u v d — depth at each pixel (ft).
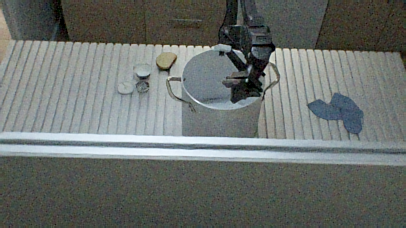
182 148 2.560
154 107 6.400
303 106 6.510
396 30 10.452
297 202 2.807
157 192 2.726
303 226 3.037
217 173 2.574
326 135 6.218
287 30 10.390
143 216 2.943
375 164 2.508
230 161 2.488
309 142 2.580
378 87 6.836
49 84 6.582
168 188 2.692
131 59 6.939
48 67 6.779
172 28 10.388
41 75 6.679
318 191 2.712
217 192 2.724
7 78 6.621
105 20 10.215
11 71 6.704
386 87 6.788
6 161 2.494
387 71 6.986
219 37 6.646
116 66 6.841
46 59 6.874
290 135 6.196
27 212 2.909
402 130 6.317
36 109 6.303
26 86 6.564
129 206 2.849
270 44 4.550
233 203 2.818
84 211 2.897
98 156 2.473
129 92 6.530
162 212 2.904
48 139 2.527
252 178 2.610
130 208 2.868
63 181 2.640
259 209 2.872
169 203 2.821
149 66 6.711
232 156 2.505
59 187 2.688
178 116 6.320
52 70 6.746
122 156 2.479
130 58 6.951
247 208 2.863
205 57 5.878
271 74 6.859
